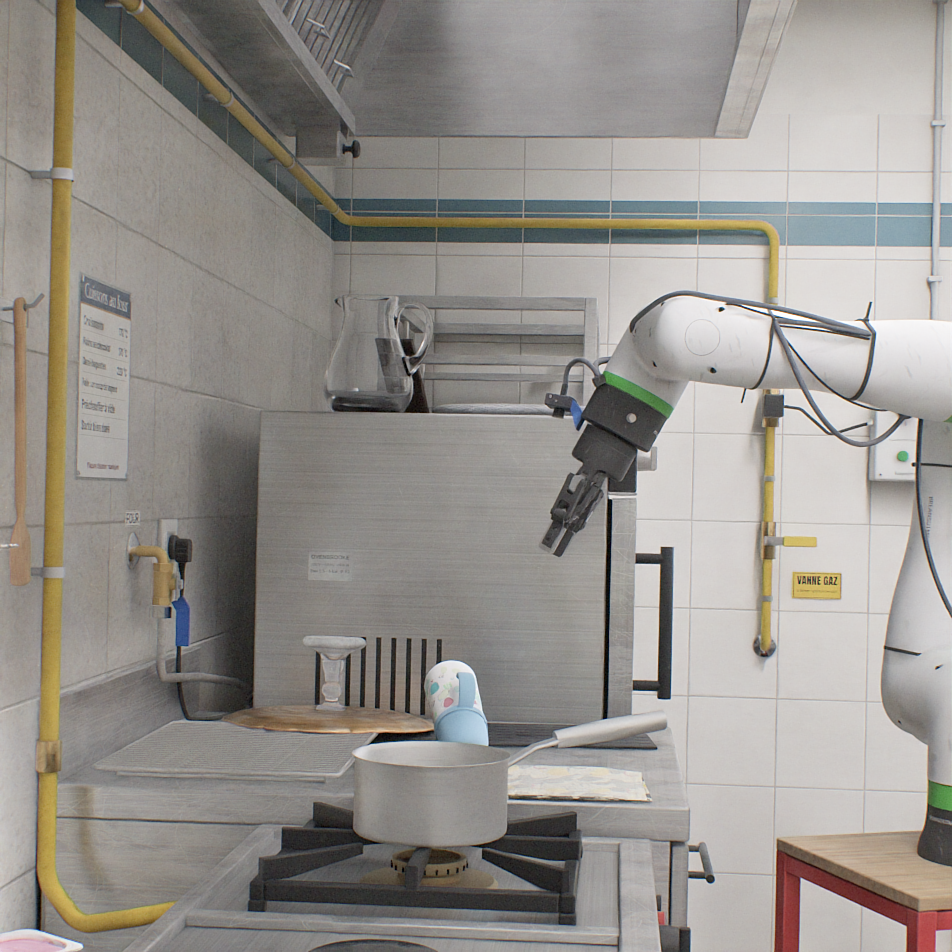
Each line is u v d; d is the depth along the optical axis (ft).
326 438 8.570
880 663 12.233
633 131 10.494
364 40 10.121
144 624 7.744
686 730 12.347
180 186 8.205
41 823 6.096
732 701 12.321
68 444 6.619
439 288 12.521
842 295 12.273
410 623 8.527
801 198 12.303
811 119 12.300
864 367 6.522
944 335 6.558
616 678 8.445
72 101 6.129
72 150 6.590
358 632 8.549
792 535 12.292
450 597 8.511
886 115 12.255
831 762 12.258
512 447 8.490
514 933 4.743
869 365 6.508
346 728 7.430
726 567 12.331
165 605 7.466
